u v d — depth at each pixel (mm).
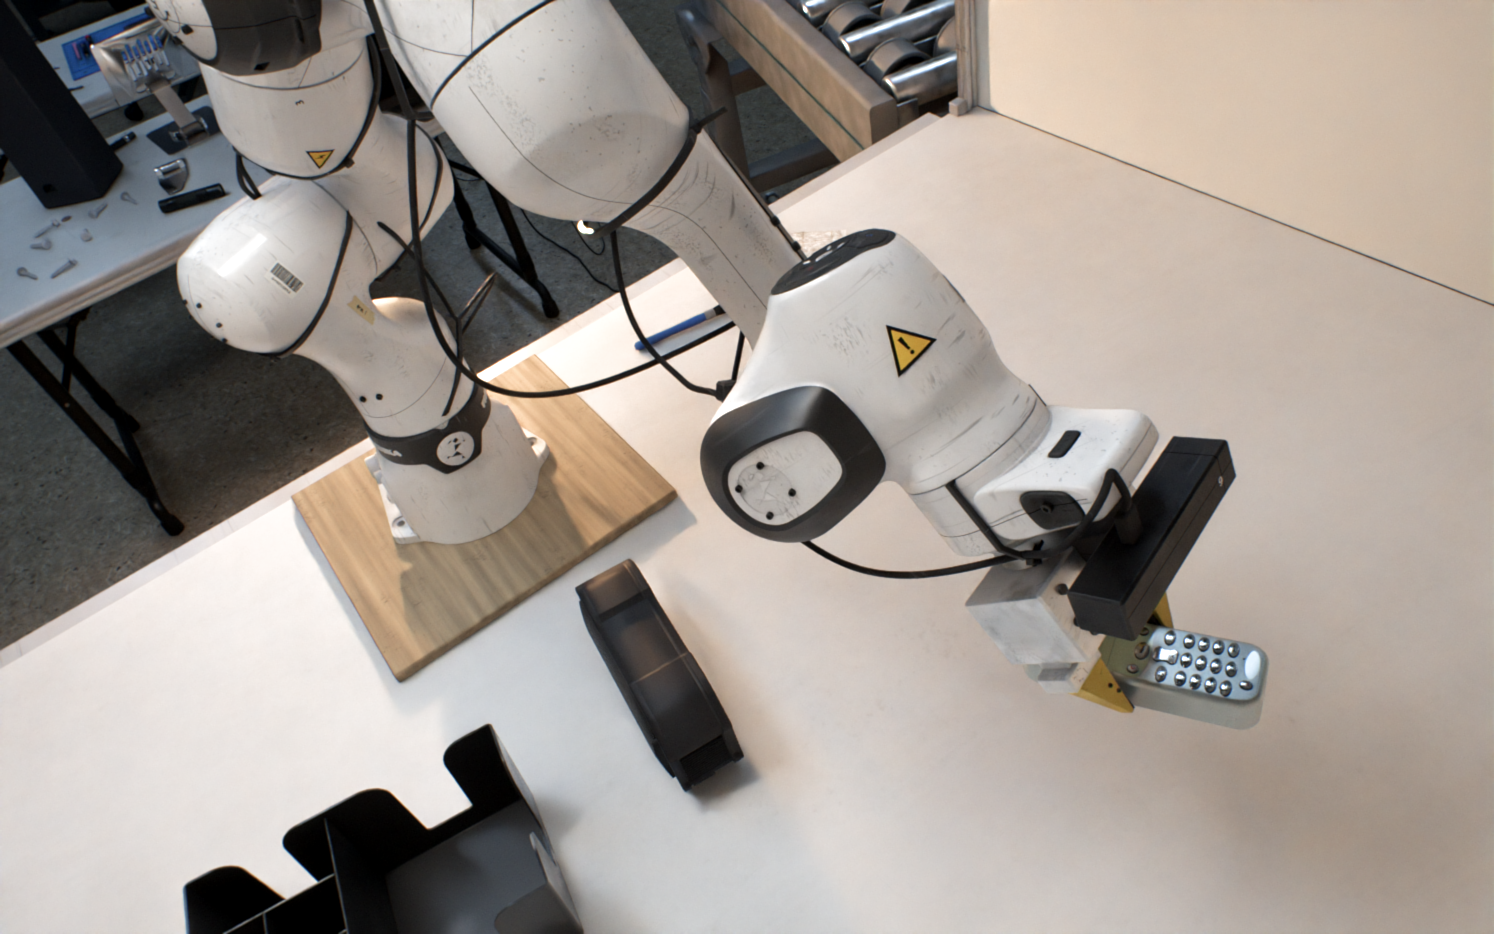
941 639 883
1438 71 956
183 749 949
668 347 1232
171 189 2048
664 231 619
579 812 833
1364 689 784
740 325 659
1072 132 1368
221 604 1070
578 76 496
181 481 2412
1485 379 970
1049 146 1381
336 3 530
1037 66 1355
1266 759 761
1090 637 536
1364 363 1012
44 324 1855
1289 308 1084
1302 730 771
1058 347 1108
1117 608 470
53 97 1997
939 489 532
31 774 961
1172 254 1180
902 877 750
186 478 2416
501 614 989
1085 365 1081
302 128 704
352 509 1116
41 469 2545
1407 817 715
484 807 832
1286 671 806
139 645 1051
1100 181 1304
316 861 779
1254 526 904
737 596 955
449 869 815
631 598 847
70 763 962
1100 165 1329
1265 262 1141
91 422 2108
